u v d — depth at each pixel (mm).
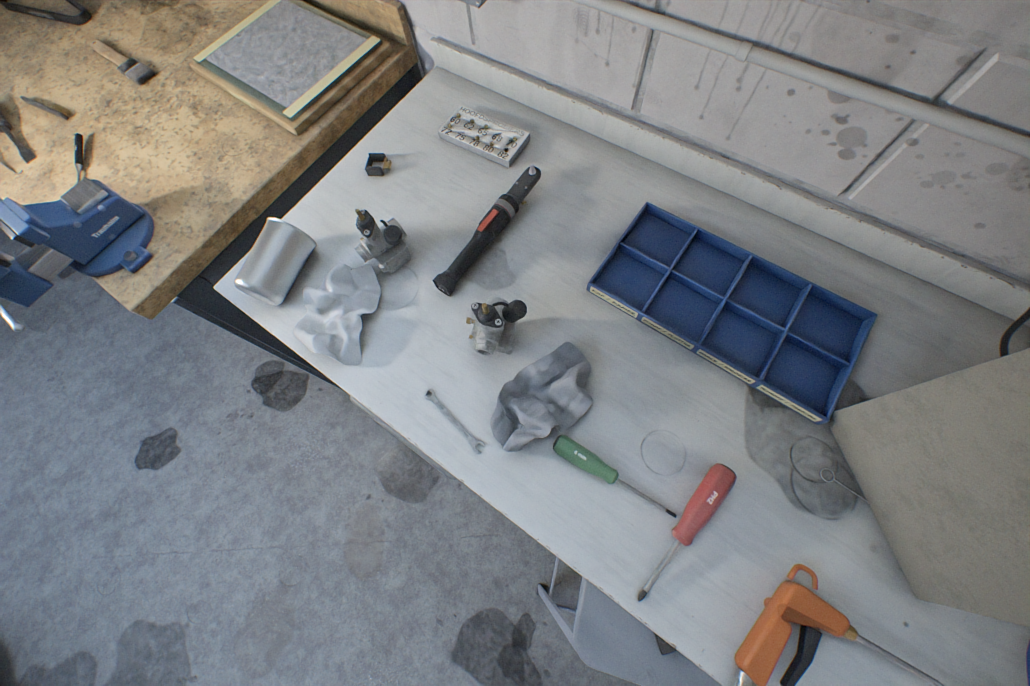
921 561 416
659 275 596
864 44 420
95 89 825
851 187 545
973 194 466
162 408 1548
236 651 1240
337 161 814
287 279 603
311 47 780
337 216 685
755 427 513
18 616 1321
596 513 490
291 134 736
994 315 542
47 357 1668
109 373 1620
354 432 1459
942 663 416
